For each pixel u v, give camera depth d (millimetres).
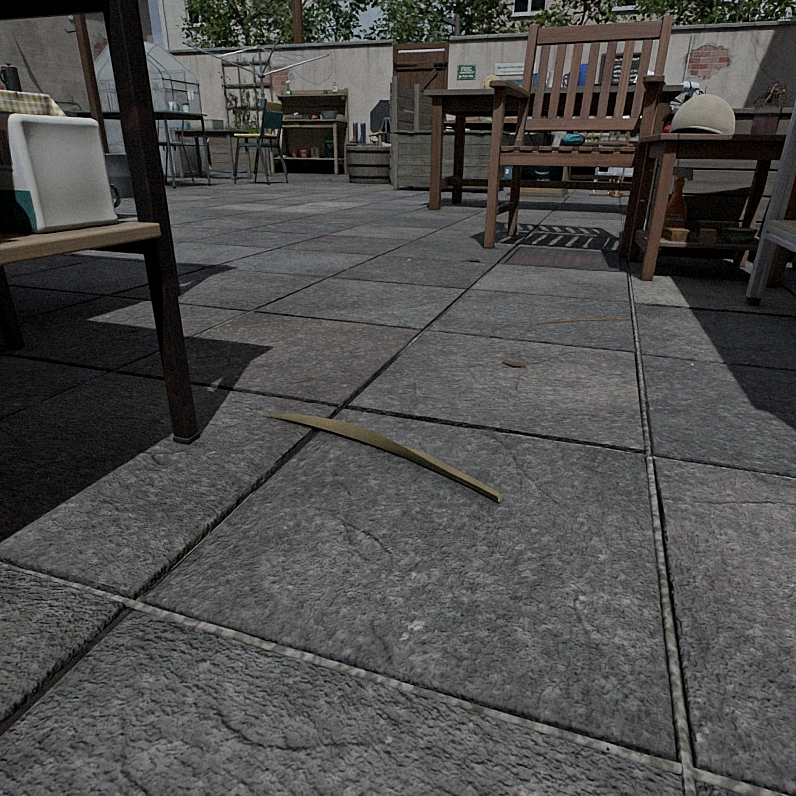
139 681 450
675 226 2051
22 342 1188
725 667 468
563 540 620
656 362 1158
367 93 9721
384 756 396
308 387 1008
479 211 4060
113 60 623
